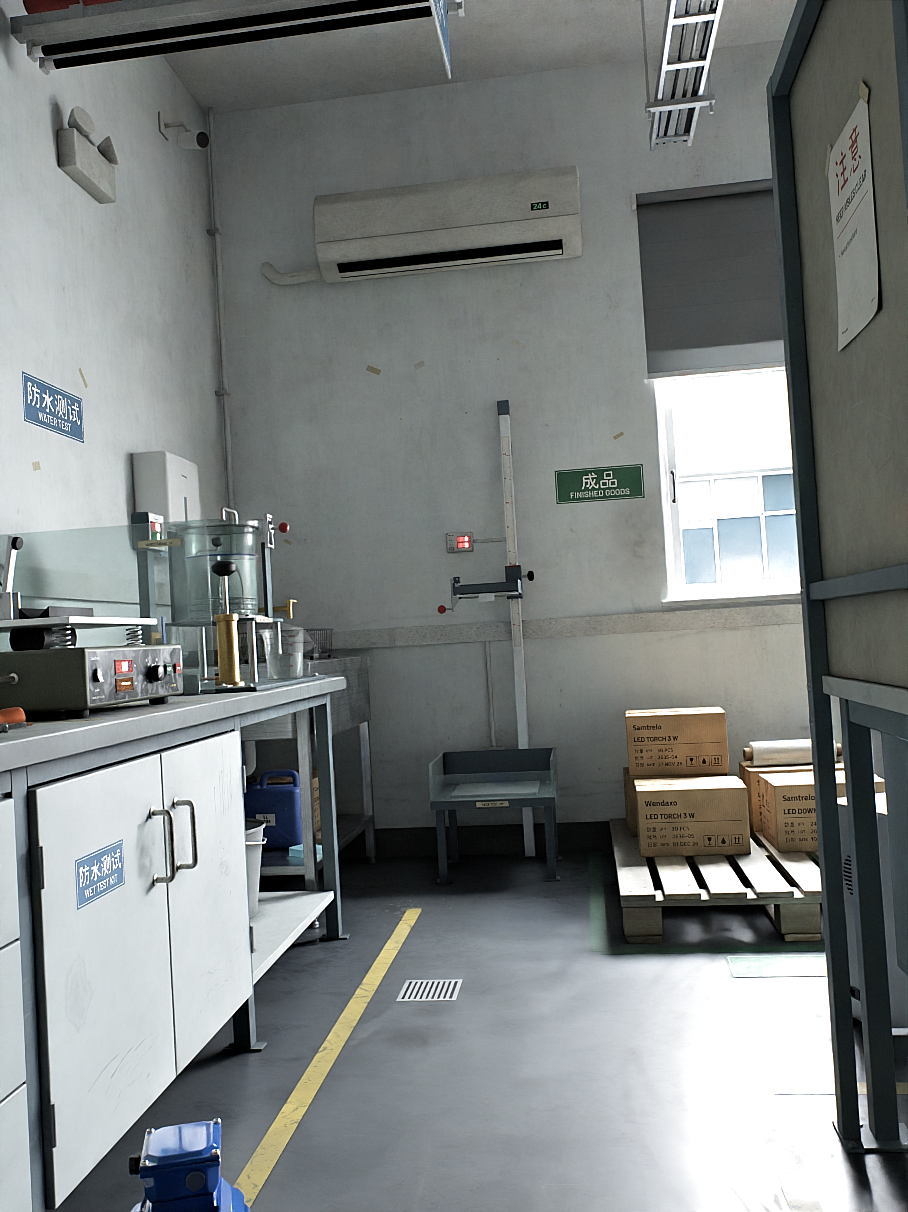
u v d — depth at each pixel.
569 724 4.146
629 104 4.171
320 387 4.320
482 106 4.253
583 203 4.187
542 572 4.175
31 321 2.862
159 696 1.995
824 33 1.523
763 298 4.065
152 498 3.436
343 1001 2.549
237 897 2.205
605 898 3.381
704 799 3.320
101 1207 1.657
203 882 2.020
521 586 4.079
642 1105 1.902
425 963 2.811
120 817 1.683
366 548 4.277
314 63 4.069
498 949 2.898
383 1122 1.894
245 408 4.363
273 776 3.576
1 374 2.693
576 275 4.184
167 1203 1.288
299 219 4.349
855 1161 1.664
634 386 4.142
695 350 4.095
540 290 4.203
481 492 4.217
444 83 4.271
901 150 1.218
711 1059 2.085
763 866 3.123
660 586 4.110
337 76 4.172
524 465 4.195
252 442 4.355
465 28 3.894
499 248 4.050
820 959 2.651
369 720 4.259
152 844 1.798
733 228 4.091
